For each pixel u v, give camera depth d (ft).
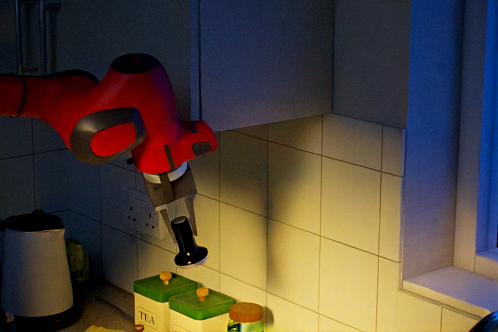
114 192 9.023
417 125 6.665
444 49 6.689
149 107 5.849
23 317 8.282
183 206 8.348
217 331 7.806
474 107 6.778
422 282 6.775
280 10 6.661
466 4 6.709
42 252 8.233
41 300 8.269
